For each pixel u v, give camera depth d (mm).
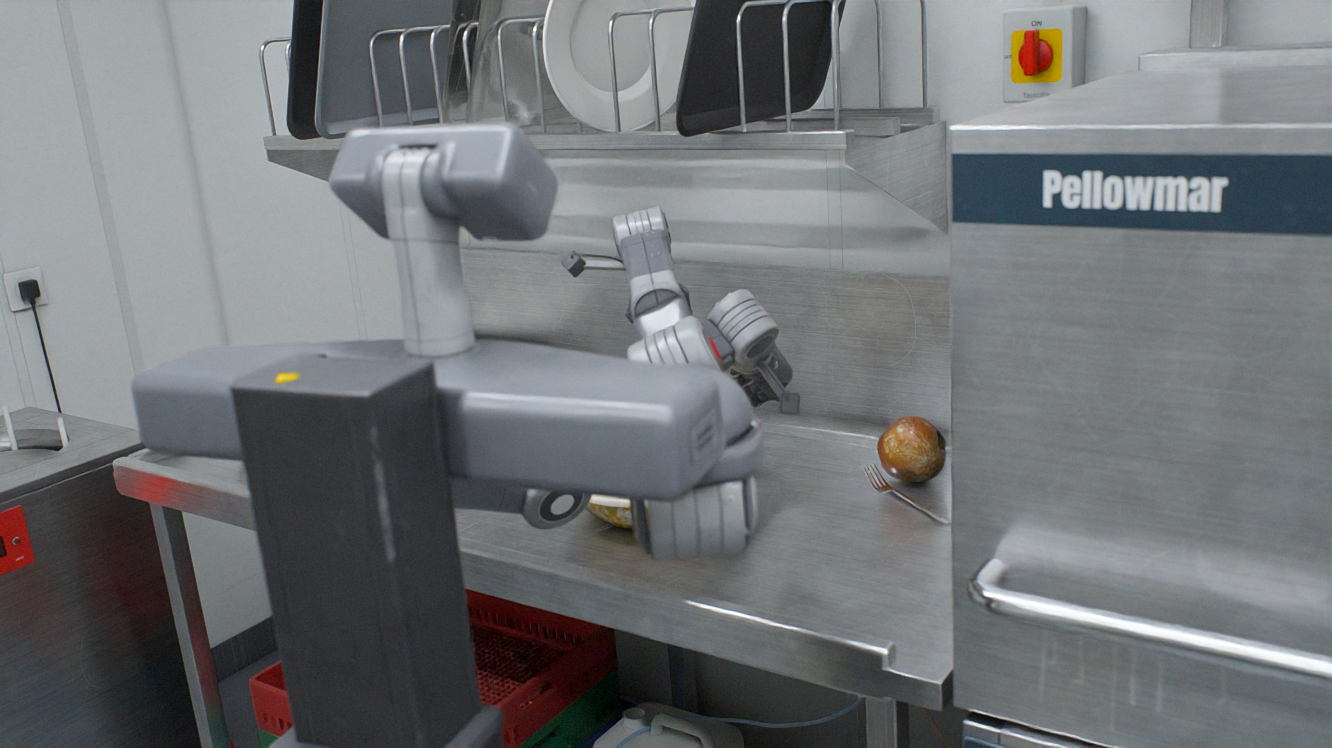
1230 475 1051
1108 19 1702
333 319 2831
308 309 2872
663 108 1958
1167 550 1101
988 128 1085
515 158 996
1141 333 1060
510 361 1020
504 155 989
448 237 1035
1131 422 1087
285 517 937
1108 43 1711
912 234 1959
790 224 2079
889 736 1381
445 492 968
